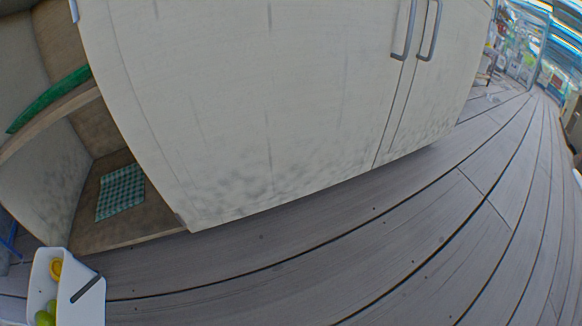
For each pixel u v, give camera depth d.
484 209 0.499
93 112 0.549
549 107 1.865
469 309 0.290
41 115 0.177
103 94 0.187
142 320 0.326
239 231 0.532
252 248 0.496
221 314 0.369
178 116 0.257
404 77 0.377
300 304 0.388
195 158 0.315
